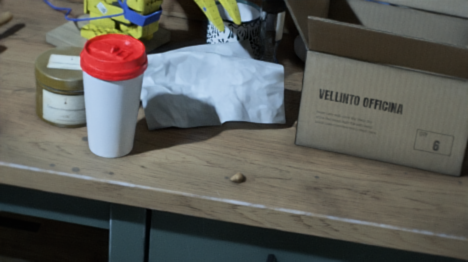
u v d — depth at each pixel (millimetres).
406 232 1504
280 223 1528
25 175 1553
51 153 1580
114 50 1528
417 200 1560
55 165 1556
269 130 1680
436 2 1712
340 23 1477
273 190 1551
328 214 1515
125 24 1815
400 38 1472
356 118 1608
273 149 1638
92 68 1503
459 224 1521
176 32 1916
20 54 1809
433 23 1722
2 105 1674
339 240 1563
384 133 1610
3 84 1726
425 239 1505
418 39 1462
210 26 1804
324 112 1615
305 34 1581
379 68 1563
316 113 1618
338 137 1629
